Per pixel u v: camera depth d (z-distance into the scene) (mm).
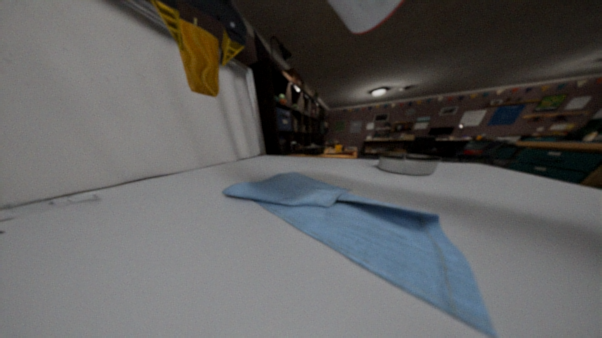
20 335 80
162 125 432
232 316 85
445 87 2956
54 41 272
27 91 254
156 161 442
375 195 252
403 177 352
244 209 216
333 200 211
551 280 100
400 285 98
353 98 3582
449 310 84
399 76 2324
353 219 168
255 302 92
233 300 94
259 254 131
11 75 241
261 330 79
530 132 3143
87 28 298
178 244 147
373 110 4316
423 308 86
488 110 3277
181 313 88
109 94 339
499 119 3262
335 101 3827
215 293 99
